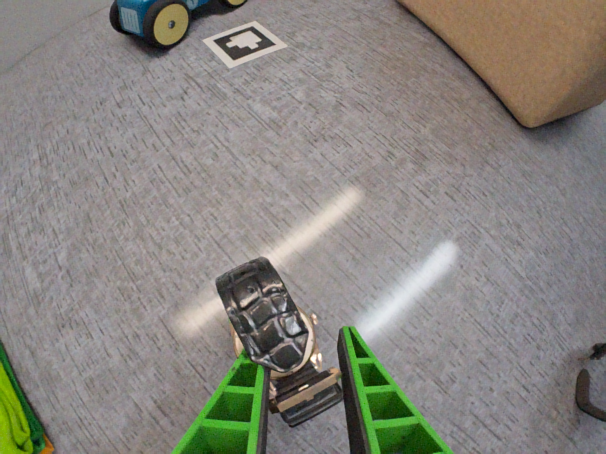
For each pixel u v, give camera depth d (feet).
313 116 0.716
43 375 0.429
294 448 0.430
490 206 0.647
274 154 0.664
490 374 0.489
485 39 0.717
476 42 0.758
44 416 0.393
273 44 0.834
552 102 0.610
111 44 0.842
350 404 0.231
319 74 0.784
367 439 0.178
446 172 0.676
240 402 0.225
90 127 0.681
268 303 0.259
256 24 0.884
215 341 0.501
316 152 0.672
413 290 0.558
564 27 0.449
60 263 0.531
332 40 0.862
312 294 0.546
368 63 0.823
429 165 0.680
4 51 0.752
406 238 0.601
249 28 0.871
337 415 0.459
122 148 0.655
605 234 0.644
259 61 0.797
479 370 0.493
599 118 0.900
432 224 0.617
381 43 0.878
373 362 0.259
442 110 0.764
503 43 0.661
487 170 0.691
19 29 0.742
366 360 0.262
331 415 0.458
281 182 0.636
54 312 0.487
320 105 0.733
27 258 0.525
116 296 0.517
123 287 0.525
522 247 0.608
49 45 0.871
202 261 0.559
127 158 0.644
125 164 0.637
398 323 0.531
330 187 0.638
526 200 0.664
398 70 0.821
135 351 0.479
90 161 0.637
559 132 0.801
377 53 0.850
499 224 0.628
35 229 0.555
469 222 0.625
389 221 0.614
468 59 0.833
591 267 0.595
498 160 0.709
